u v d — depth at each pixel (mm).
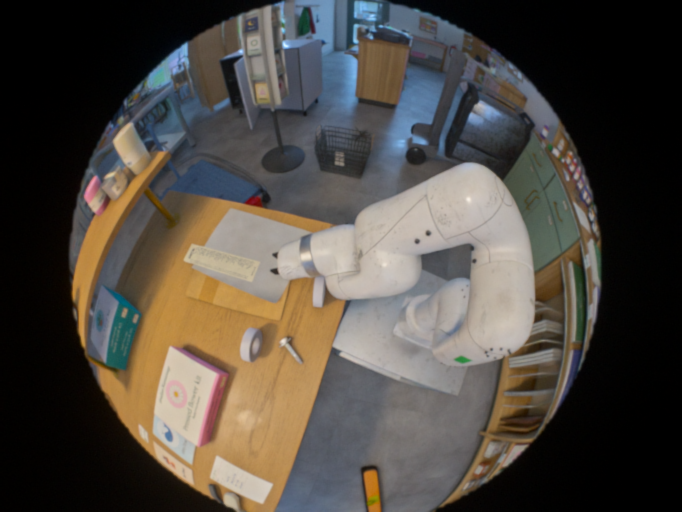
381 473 878
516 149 1311
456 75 1075
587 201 628
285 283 523
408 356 583
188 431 322
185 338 461
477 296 200
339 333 612
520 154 1320
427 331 536
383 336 608
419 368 567
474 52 2015
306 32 2229
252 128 1922
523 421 660
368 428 1013
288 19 1885
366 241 271
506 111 1145
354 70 3021
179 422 329
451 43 2694
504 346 167
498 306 173
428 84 2907
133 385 384
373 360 580
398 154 1911
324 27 2821
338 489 829
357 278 294
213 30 1170
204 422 339
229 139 2048
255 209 623
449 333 345
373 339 605
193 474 288
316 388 428
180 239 581
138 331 456
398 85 1982
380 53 1665
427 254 1465
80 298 244
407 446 953
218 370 418
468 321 205
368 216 272
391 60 1711
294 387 428
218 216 614
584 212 633
